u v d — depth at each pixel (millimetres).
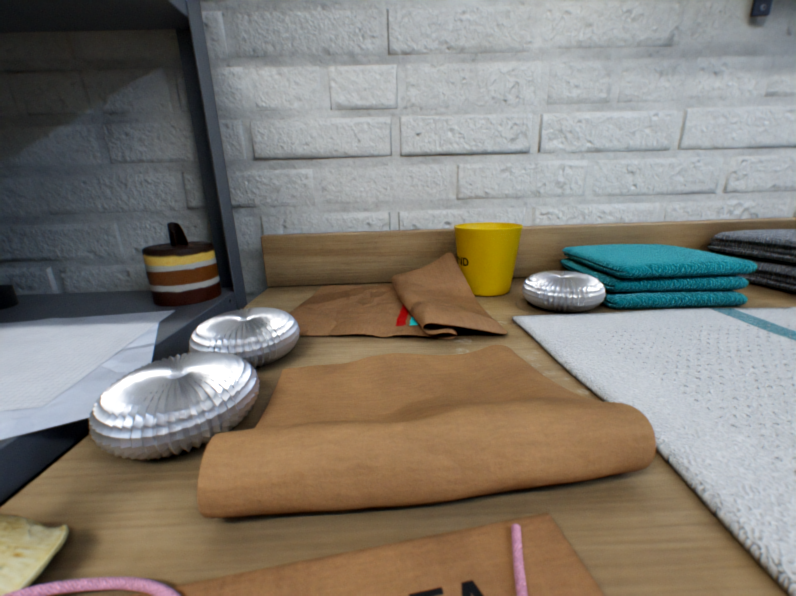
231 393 205
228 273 554
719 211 571
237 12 477
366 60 498
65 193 531
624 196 563
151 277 461
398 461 148
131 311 453
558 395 194
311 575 129
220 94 500
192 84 480
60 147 515
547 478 154
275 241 529
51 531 140
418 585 125
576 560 132
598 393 238
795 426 200
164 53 485
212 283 494
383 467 147
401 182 544
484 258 447
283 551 143
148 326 394
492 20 486
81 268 565
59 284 574
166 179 531
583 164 543
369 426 156
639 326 344
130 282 571
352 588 125
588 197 561
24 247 550
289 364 299
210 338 276
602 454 156
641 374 257
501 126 523
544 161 543
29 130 507
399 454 149
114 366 304
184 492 173
